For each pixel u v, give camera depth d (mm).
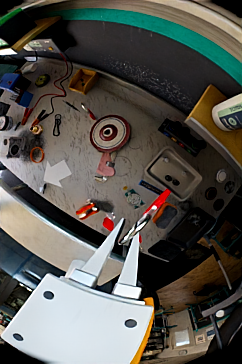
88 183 496
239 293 148
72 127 452
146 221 113
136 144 452
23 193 1519
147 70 254
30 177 511
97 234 1562
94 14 73
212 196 460
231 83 128
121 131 402
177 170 459
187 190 469
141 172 473
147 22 80
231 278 1802
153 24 82
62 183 504
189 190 461
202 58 118
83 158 476
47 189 516
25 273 844
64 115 443
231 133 191
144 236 534
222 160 437
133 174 477
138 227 109
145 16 64
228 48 57
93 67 354
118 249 1600
